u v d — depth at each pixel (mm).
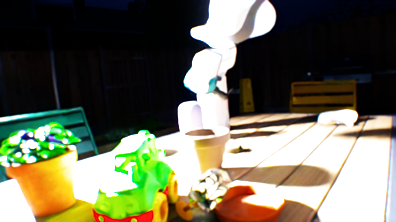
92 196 477
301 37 4333
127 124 5205
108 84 4856
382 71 2937
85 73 4492
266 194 400
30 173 370
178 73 6244
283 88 4775
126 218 315
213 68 684
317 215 338
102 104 4805
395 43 3302
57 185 403
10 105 3576
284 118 1127
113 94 4951
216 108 958
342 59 3285
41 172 377
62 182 411
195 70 661
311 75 3826
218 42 646
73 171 444
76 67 4389
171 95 6136
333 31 3909
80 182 555
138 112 5404
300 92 1586
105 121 4861
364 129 773
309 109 1517
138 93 5396
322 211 345
